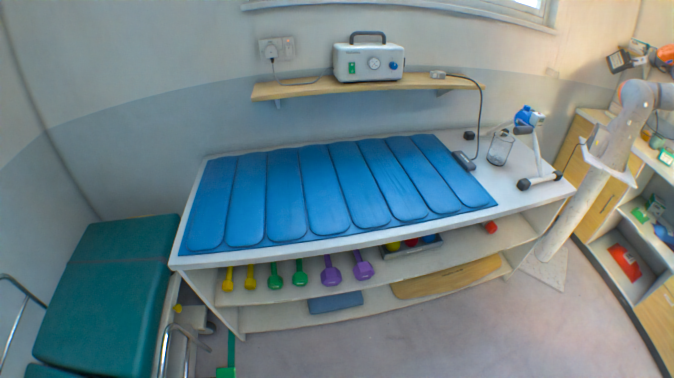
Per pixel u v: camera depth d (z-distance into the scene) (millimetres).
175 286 825
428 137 1087
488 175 892
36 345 443
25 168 649
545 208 978
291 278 957
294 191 830
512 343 993
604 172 857
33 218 675
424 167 911
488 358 963
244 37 800
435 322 1161
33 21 486
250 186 856
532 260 1359
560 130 1350
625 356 696
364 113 1079
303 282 908
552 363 847
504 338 1025
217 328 1164
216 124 988
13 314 457
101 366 469
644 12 723
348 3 782
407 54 936
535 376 825
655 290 685
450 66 989
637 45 816
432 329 1133
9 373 331
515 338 1010
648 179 982
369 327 1175
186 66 815
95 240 851
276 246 680
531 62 1009
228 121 992
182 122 949
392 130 1157
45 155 774
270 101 974
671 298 558
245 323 1088
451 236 1080
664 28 618
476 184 828
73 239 916
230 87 906
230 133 1027
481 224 1121
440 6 792
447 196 784
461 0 844
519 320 1083
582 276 1195
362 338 1131
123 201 1123
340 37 860
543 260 1325
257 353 1073
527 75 1056
